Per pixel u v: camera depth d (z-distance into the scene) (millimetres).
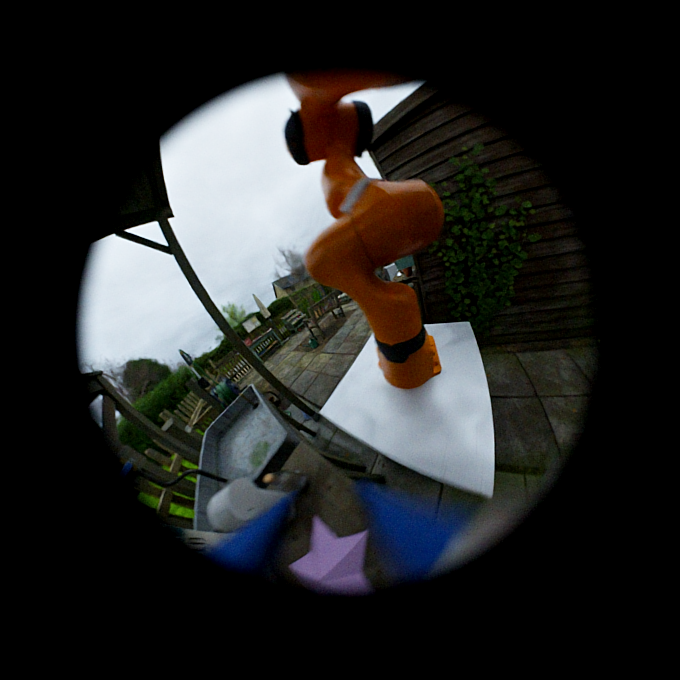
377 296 182
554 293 311
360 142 129
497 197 304
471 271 621
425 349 225
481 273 593
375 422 229
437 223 105
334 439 911
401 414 217
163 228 308
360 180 119
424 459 132
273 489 160
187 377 2263
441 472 105
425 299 980
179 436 387
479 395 157
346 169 135
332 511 111
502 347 737
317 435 1004
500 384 565
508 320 634
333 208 186
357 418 256
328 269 183
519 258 388
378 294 182
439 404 192
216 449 394
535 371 424
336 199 166
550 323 395
